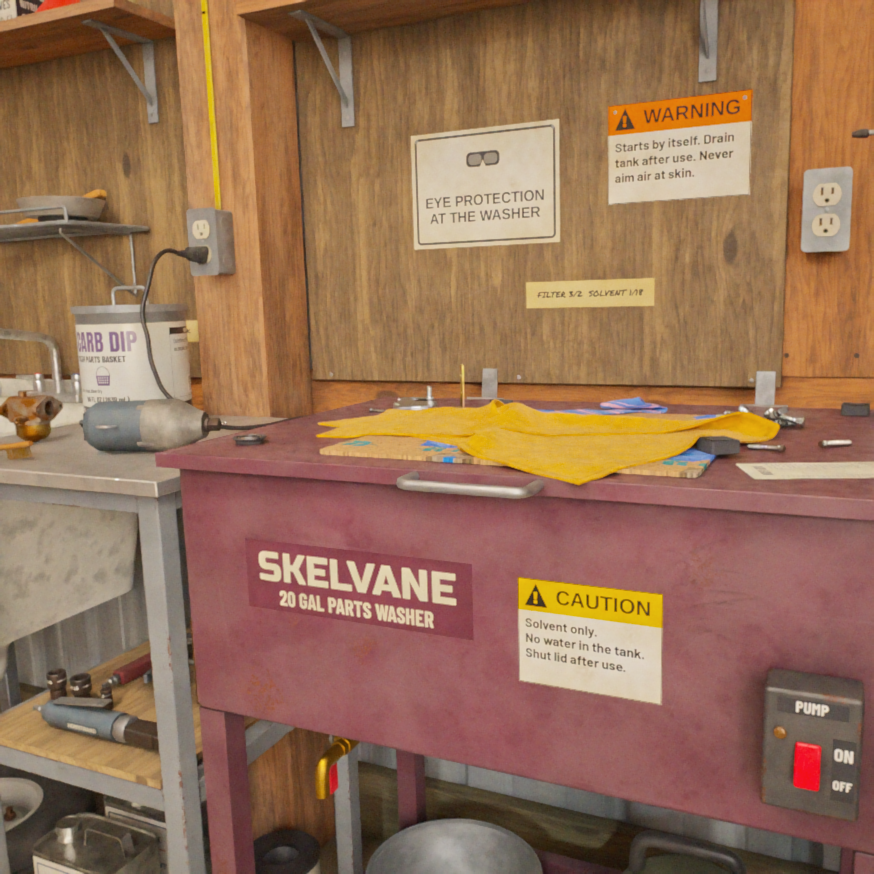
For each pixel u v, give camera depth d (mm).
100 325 1305
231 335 1460
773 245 1198
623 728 761
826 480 702
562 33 1271
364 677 872
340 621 873
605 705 765
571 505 748
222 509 914
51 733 1194
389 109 1407
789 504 660
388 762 1688
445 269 1411
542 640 780
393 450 870
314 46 1445
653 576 727
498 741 818
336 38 1426
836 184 1120
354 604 862
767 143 1180
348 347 1512
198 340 1649
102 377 1319
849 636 669
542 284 1345
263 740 1206
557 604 768
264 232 1425
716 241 1228
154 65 1587
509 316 1377
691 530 708
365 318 1489
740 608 701
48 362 1829
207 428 1126
